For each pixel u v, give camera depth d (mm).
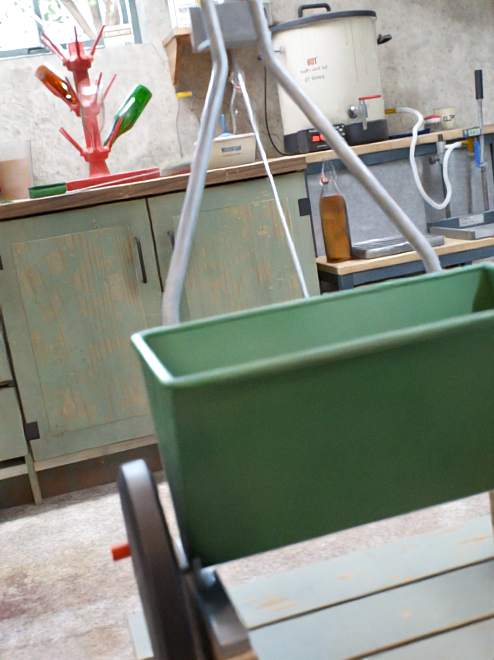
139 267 2300
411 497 824
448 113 3036
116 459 2435
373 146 2657
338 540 1867
